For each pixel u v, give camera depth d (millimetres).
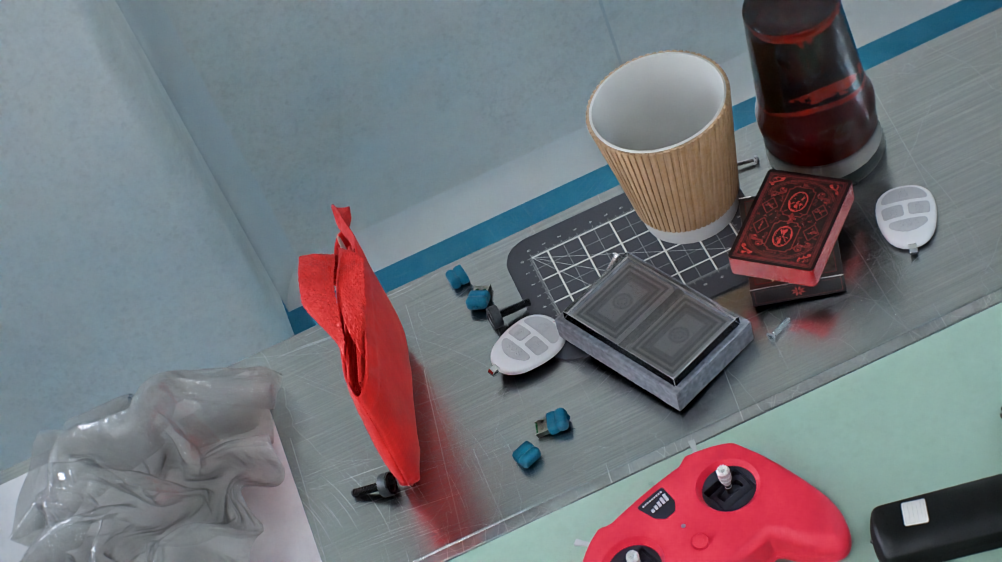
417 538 1412
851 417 1372
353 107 2568
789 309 1450
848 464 1349
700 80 1489
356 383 1363
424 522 1419
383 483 1430
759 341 1439
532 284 1531
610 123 1498
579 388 1457
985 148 1496
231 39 2444
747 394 1412
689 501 1315
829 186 1469
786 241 1444
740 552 1290
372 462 1467
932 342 1394
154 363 2478
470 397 1480
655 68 1496
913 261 1446
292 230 2665
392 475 1441
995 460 1319
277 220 2646
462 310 1538
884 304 1429
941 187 1483
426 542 1407
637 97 1508
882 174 1508
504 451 1439
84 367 2446
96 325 2410
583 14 2589
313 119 2560
